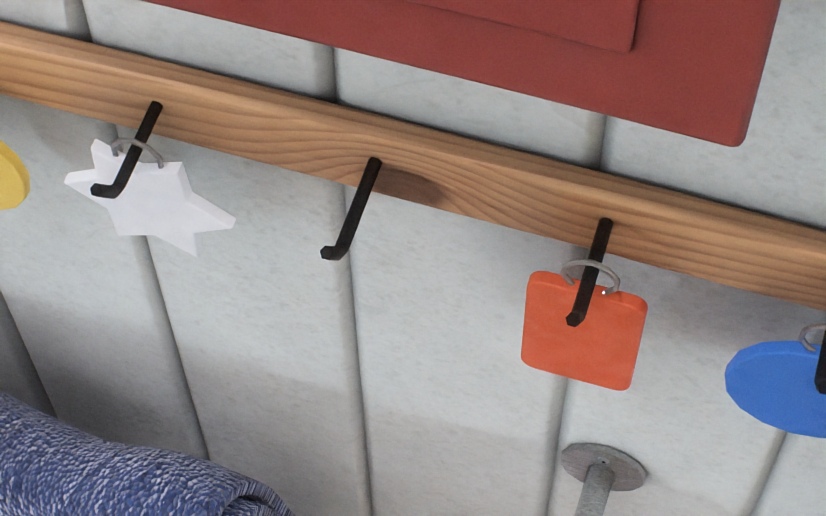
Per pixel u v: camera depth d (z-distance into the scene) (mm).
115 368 826
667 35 364
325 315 705
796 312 589
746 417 666
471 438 763
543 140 550
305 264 673
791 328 599
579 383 685
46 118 639
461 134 562
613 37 367
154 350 792
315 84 564
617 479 742
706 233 544
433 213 610
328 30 402
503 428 744
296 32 406
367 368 735
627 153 541
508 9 370
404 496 847
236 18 409
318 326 716
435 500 839
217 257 692
